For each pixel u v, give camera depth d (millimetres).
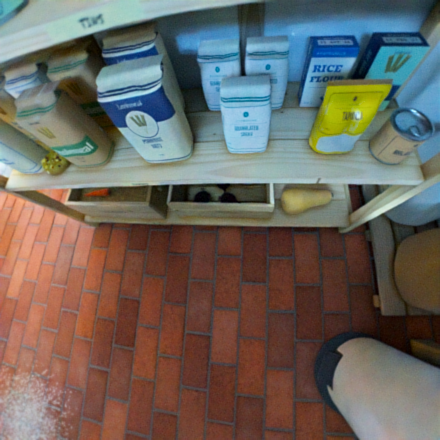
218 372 725
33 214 1144
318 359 682
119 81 307
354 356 571
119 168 506
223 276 856
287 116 485
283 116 487
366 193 829
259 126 372
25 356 843
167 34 431
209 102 500
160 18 397
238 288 830
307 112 481
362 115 324
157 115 341
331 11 360
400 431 307
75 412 730
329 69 384
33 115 345
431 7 321
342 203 765
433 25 322
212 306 822
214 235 925
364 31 385
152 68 294
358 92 300
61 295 929
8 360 846
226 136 420
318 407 631
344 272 784
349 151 415
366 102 312
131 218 879
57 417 729
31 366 822
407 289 596
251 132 389
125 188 799
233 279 845
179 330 803
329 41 349
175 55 483
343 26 383
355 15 359
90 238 1017
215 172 457
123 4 143
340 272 786
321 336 716
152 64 296
